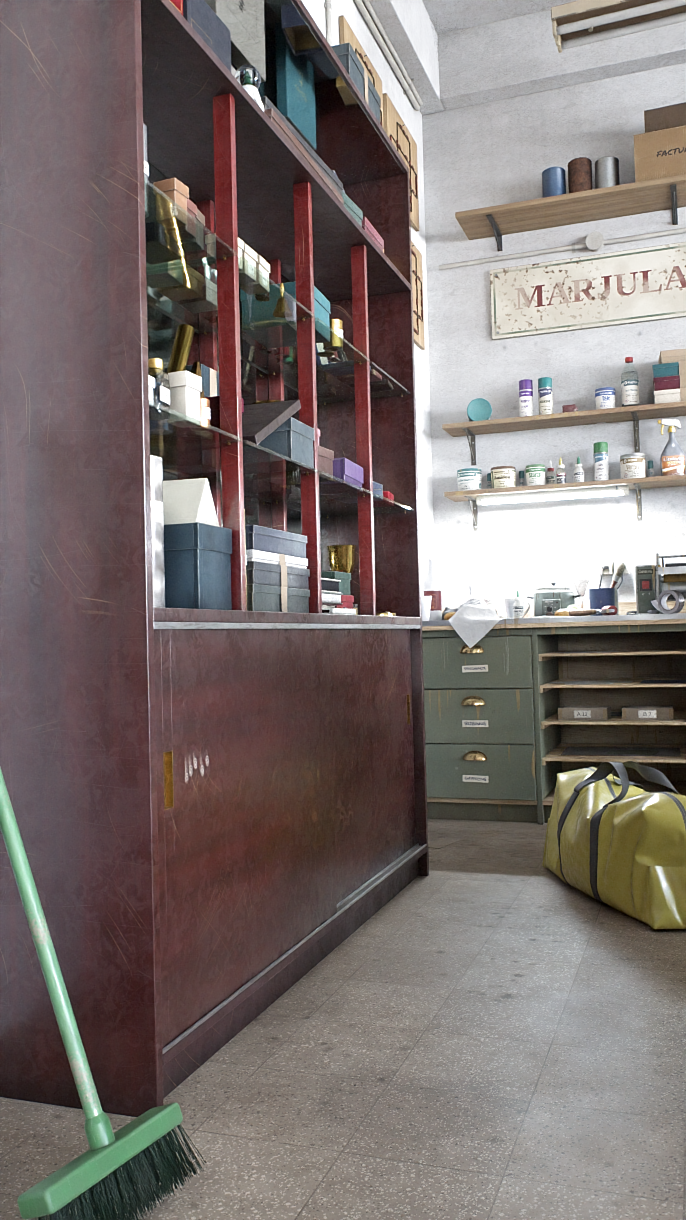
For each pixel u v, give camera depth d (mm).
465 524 4979
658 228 4705
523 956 2494
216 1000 1916
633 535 4716
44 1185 1279
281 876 2226
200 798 1884
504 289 4918
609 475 4757
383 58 4470
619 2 3715
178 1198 1451
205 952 1881
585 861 2944
